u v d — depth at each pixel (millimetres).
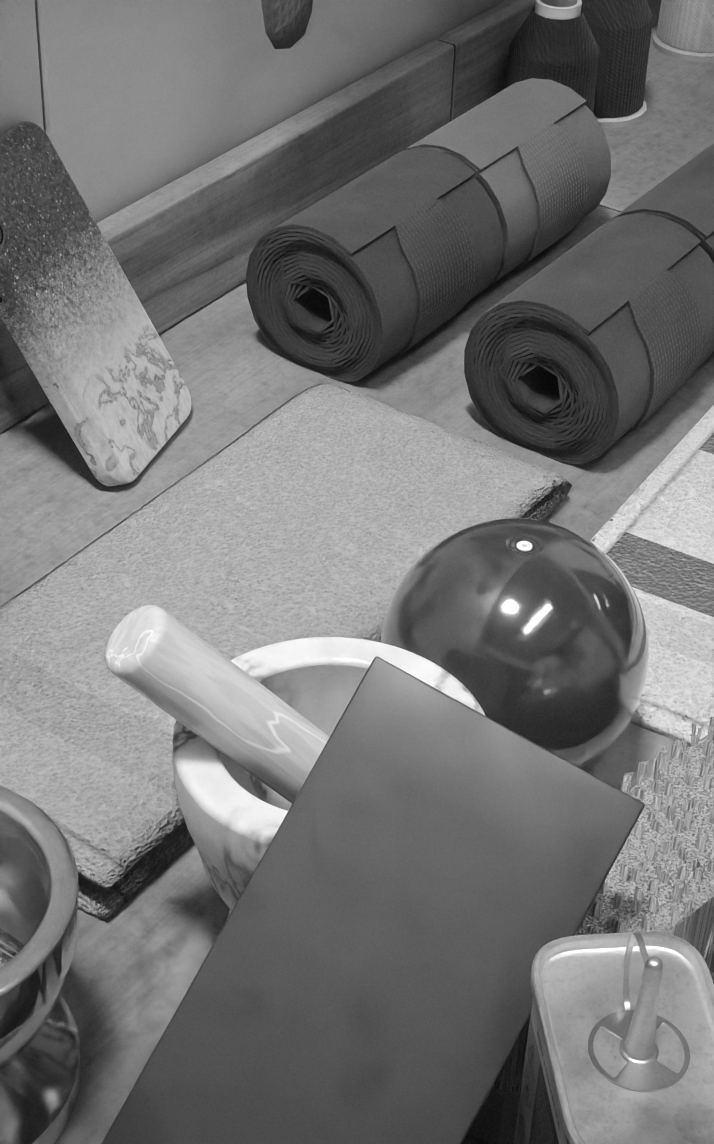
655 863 602
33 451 893
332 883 549
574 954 519
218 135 990
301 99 1041
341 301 923
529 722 665
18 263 829
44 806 677
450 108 1148
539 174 1008
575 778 547
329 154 1051
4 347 881
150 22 911
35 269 838
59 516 853
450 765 551
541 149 1014
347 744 555
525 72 1133
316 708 639
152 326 901
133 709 719
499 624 661
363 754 554
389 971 544
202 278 993
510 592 664
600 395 869
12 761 695
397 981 543
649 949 521
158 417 893
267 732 582
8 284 822
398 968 544
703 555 837
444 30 1139
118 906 665
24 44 845
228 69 976
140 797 682
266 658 629
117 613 762
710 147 1016
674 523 856
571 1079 485
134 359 885
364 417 886
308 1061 542
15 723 711
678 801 625
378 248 918
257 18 980
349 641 637
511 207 991
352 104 1052
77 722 713
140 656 555
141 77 920
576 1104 479
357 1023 542
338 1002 544
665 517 859
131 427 875
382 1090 539
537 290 873
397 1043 541
